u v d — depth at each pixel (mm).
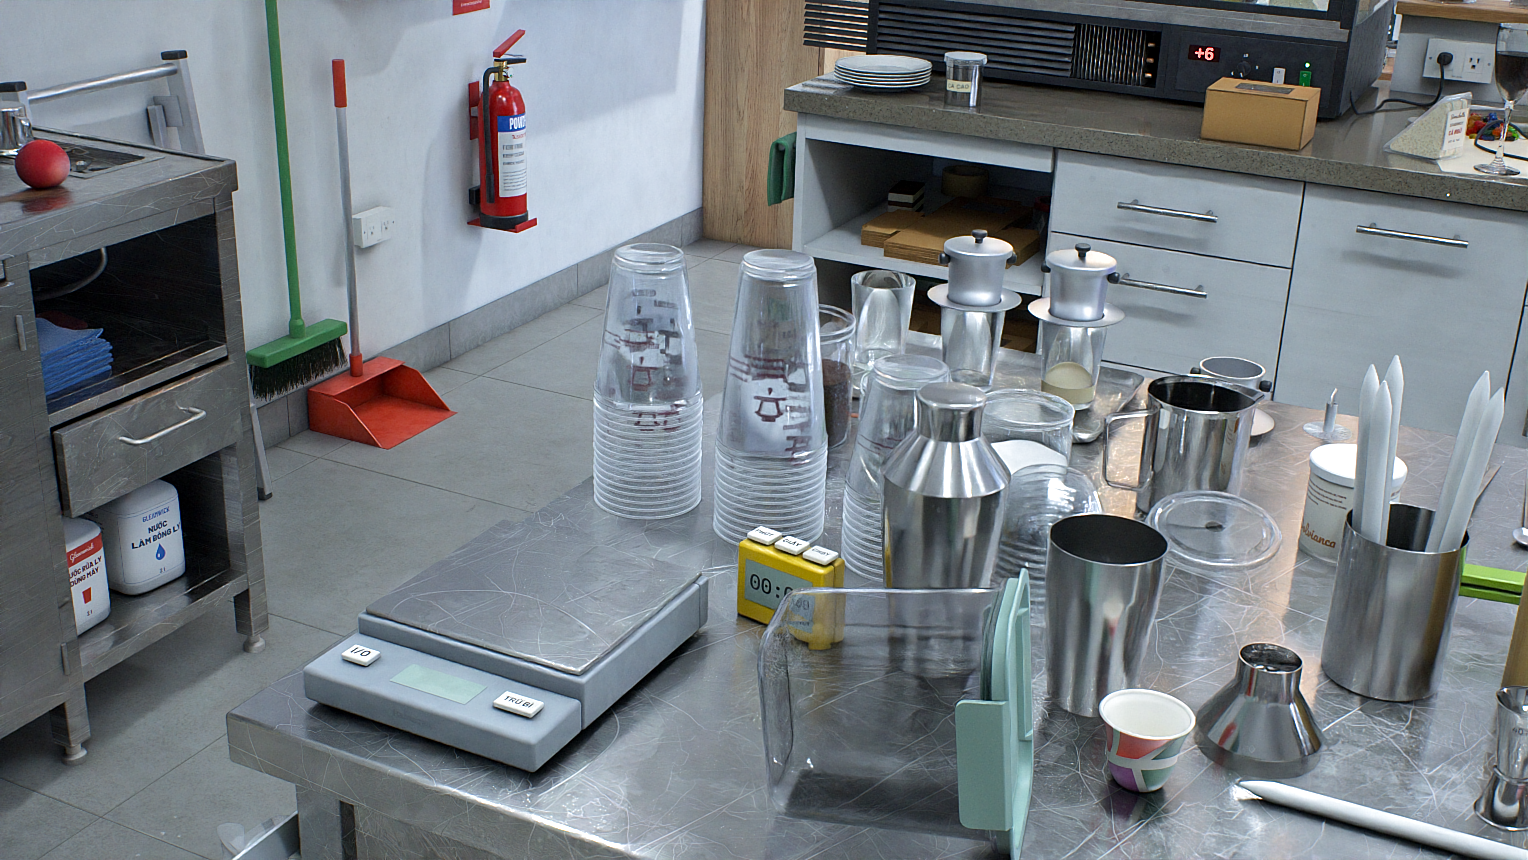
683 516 1498
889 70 3202
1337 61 2988
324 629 3078
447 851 1163
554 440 3915
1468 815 1118
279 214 3713
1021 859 1058
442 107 4154
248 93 3557
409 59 4006
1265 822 1103
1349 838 1090
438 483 3676
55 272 2922
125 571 2815
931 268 3187
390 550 3376
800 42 5124
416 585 1261
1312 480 1453
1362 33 3079
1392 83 3346
